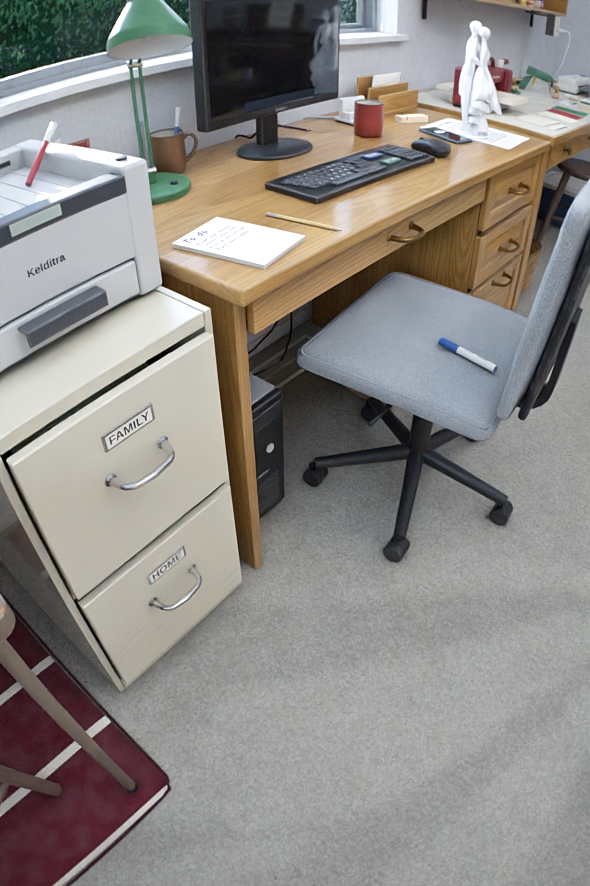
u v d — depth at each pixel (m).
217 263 0.886
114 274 0.797
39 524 0.742
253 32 1.064
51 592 0.938
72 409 0.876
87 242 0.738
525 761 1.018
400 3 1.640
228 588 1.261
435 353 1.191
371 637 1.244
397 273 1.480
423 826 0.940
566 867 0.844
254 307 0.905
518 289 2.024
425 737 1.074
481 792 0.980
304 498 1.533
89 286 0.772
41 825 0.914
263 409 1.253
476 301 1.366
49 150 0.823
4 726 1.060
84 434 0.738
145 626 1.065
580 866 0.841
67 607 0.897
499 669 1.173
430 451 1.482
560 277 0.807
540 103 2.011
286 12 1.098
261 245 0.912
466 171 1.248
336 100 1.676
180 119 1.290
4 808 0.930
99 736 1.064
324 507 1.511
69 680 1.150
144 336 0.797
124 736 1.067
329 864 0.894
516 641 1.220
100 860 0.883
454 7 1.873
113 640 1.001
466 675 1.169
